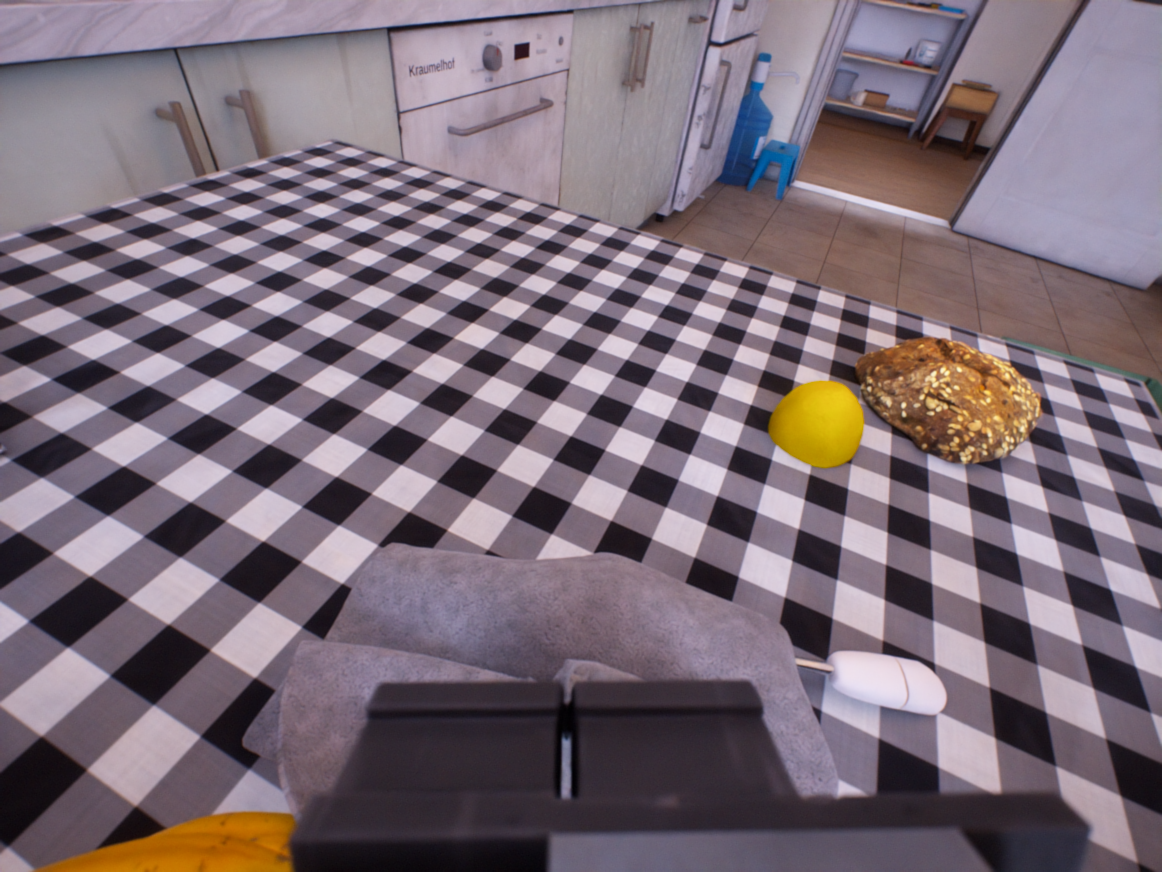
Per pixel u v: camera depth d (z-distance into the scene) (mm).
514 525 269
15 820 167
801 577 266
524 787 60
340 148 619
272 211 485
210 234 443
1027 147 2607
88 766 179
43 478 257
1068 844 53
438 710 69
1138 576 292
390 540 255
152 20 520
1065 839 53
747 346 414
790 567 270
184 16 541
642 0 1422
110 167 551
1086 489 339
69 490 254
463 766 62
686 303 451
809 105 2943
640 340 403
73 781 176
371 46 769
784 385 383
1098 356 2114
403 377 341
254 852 129
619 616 202
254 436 291
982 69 4056
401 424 311
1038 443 368
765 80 2819
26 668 198
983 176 2791
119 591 222
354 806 53
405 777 61
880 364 382
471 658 205
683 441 328
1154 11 2183
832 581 267
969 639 252
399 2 759
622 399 350
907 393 357
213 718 193
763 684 194
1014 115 2648
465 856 51
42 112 490
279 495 266
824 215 2910
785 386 382
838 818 53
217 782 180
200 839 126
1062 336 2202
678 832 51
